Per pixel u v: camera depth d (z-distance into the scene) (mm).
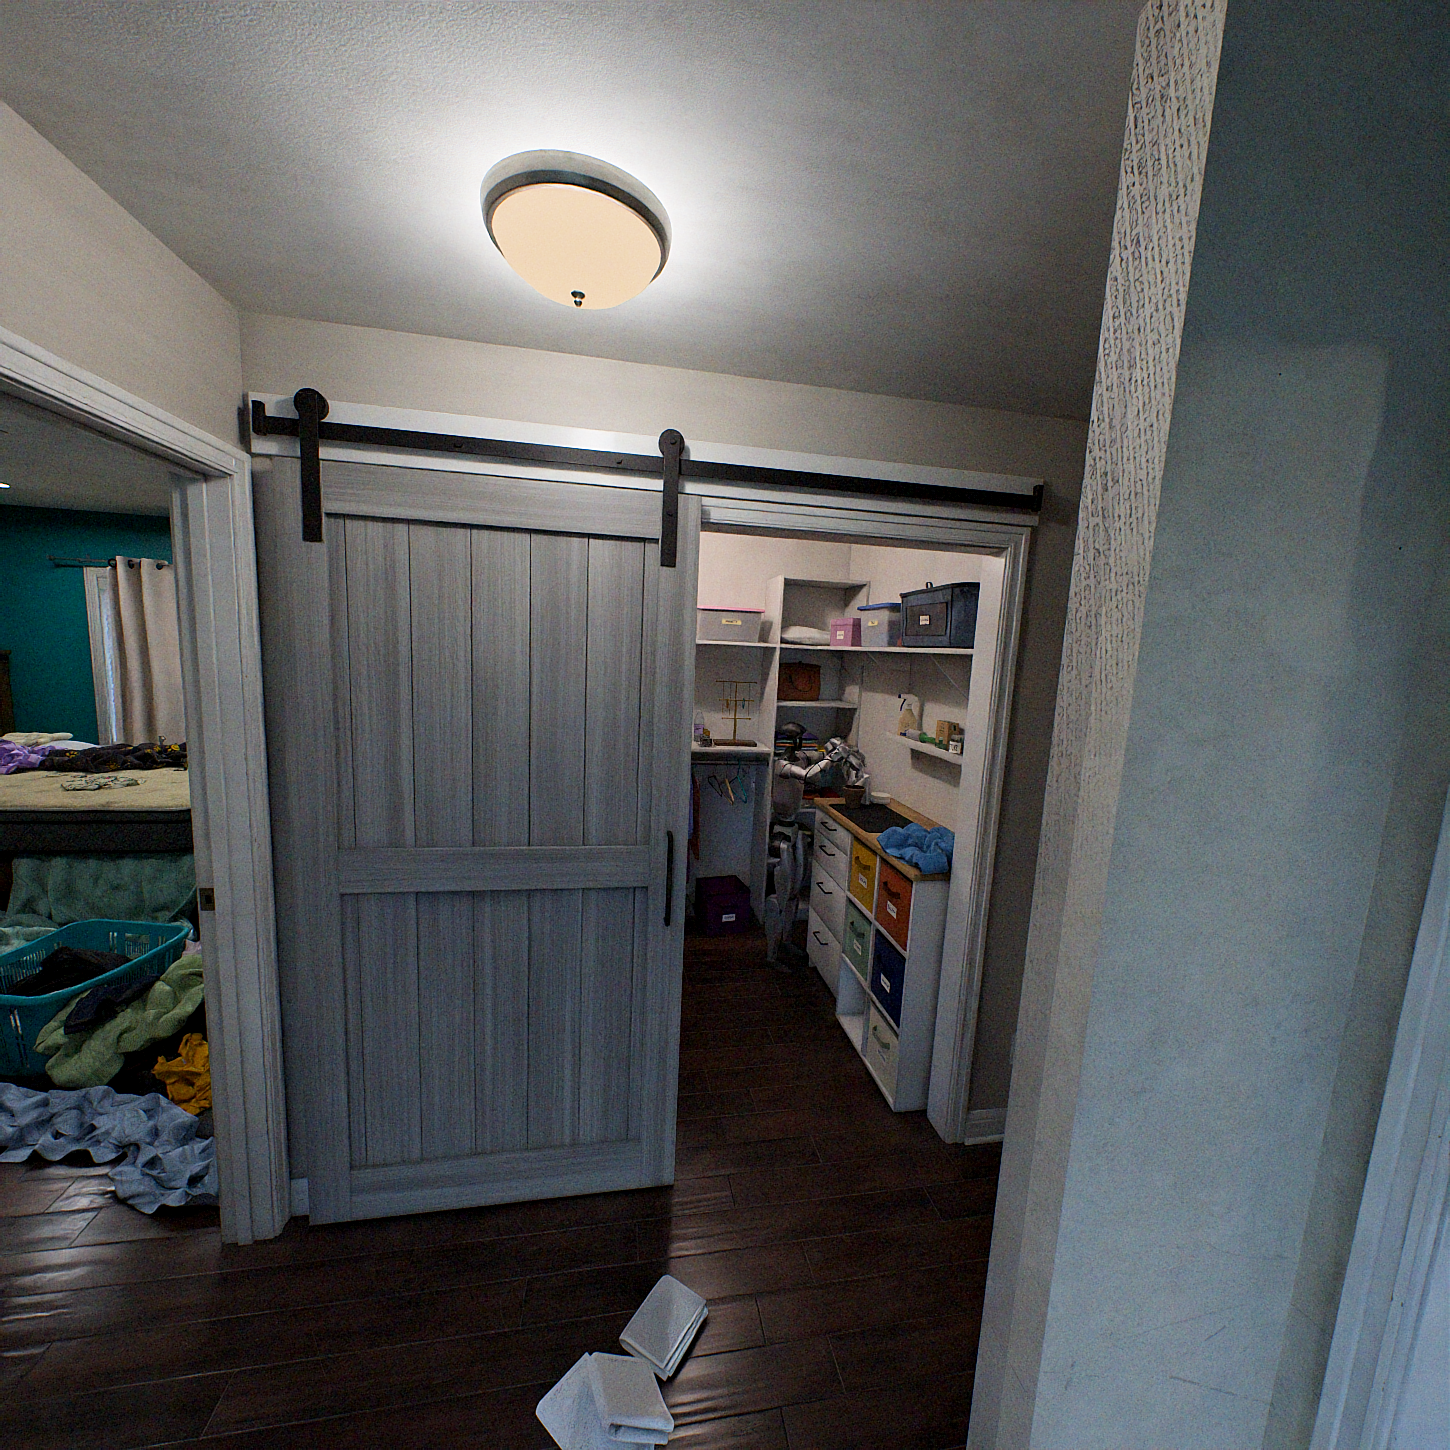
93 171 1049
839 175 979
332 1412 1366
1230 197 639
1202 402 666
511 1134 1865
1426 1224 741
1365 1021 814
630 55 795
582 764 1746
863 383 1726
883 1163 2106
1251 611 715
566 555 1659
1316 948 807
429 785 1680
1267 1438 921
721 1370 1480
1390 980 789
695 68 809
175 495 1454
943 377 1666
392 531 1576
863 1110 2346
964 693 2696
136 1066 2244
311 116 914
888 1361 1516
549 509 1619
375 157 988
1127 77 793
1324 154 651
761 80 822
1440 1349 764
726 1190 1972
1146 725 712
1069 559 1978
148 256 1203
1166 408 667
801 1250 1786
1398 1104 766
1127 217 724
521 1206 1882
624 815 1788
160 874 3384
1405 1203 761
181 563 1476
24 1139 2012
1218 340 660
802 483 1742
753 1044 2706
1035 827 2097
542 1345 1515
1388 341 697
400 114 903
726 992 3104
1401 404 712
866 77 810
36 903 3250
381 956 1721
